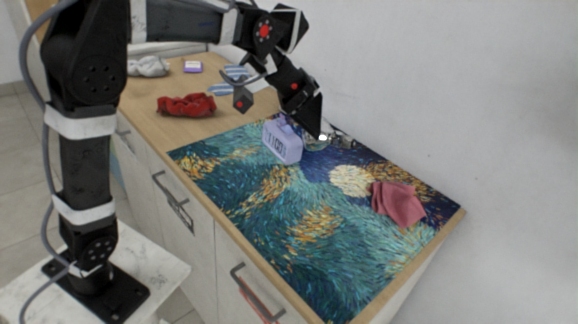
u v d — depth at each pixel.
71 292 0.514
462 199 0.835
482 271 0.863
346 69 0.962
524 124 0.672
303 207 0.755
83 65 0.326
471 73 0.714
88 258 0.458
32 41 1.688
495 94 0.693
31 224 1.597
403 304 1.136
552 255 0.719
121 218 1.703
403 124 0.886
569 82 0.593
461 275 0.917
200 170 0.809
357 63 0.926
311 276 0.614
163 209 1.097
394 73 0.853
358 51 0.910
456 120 0.776
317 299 0.579
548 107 0.631
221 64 1.338
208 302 1.097
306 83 0.580
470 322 0.950
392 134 0.924
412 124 0.866
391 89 0.876
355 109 0.990
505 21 0.633
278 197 0.770
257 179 0.810
